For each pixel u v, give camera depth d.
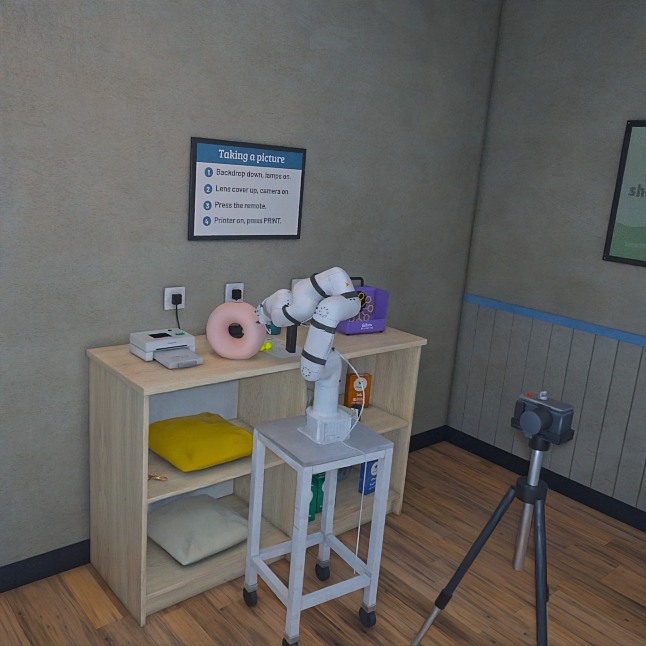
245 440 2.344
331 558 2.596
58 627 2.096
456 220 3.457
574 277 3.145
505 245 3.423
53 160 2.030
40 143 1.993
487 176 3.468
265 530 2.559
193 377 2.042
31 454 2.201
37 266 2.072
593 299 3.083
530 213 3.294
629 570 2.677
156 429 2.338
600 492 3.142
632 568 2.693
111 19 2.048
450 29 3.089
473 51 3.236
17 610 2.157
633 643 2.242
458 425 3.768
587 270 3.092
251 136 2.491
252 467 2.159
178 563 2.305
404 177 3.113
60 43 1.965
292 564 1.970
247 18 2.364
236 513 2.504
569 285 3.169
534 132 3.235
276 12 2.438
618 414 3.035
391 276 3.214
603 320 3.055
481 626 2.268
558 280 3.211
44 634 2.061
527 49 3.220
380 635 2.184
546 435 1.557
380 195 3.032
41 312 2.114
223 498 2.775
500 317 3.482
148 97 2.186
